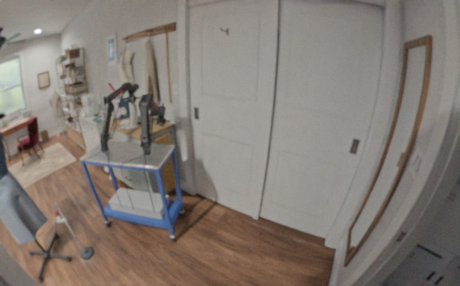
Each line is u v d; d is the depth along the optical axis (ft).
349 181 4.244
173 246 5.084
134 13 5.534
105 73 7.849
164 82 5.970
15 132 9.225
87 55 8.448
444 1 0.633
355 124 3.730
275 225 5.910
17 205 2.678
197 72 5.265
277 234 5.562
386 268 1.899
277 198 5.622
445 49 0.989
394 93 2.835
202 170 6.663
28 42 8.097
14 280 0.401
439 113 1.239
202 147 6.248
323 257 4.600
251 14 3.851
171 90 5.936
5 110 8.022
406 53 2.224
